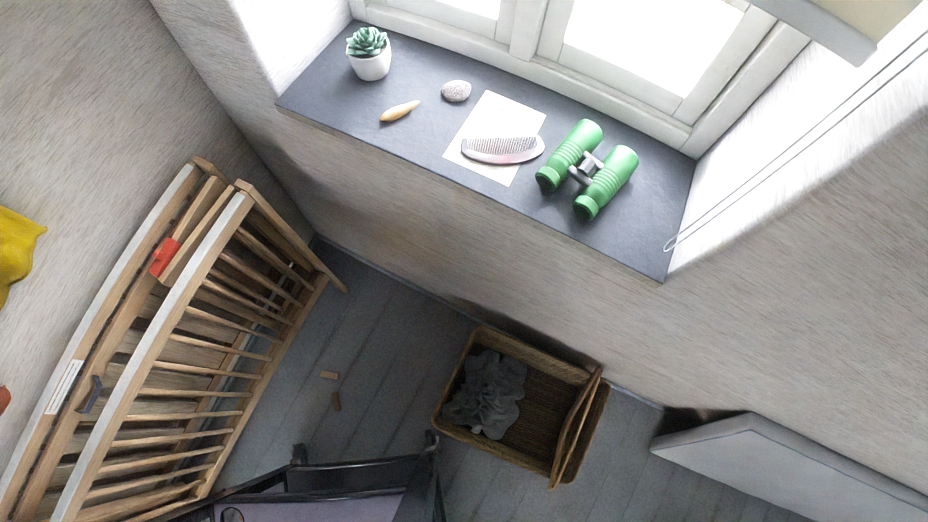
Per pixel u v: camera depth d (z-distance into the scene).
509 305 1.223
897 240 0.288
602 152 0.686
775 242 0.402
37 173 0.521
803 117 0.364
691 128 0.651
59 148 0.545
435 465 1.132
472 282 1.195
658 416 1.509
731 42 0.477
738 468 1.200
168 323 0.707
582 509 1.384
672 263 0.612
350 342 1.590
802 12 0.229
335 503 0.808
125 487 0.721
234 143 1.000
